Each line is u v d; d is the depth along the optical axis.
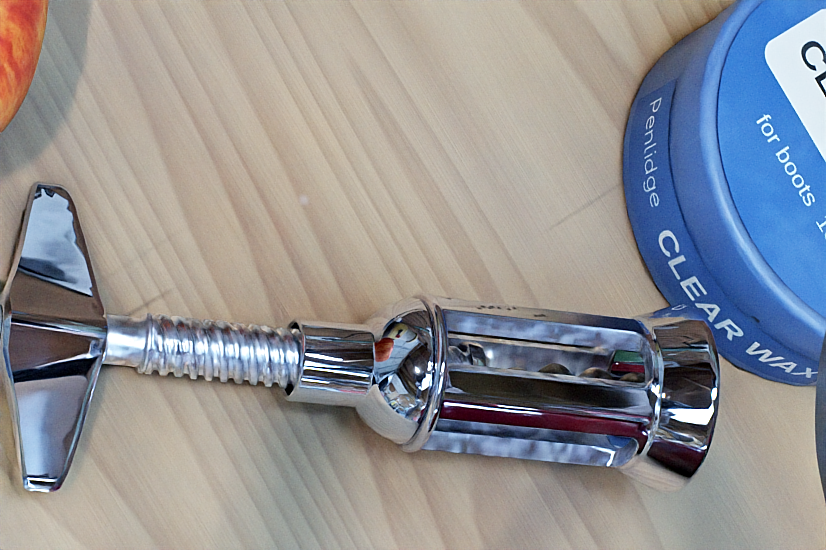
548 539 0.487
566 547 0.489
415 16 0.505
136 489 0.446
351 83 0.493
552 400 0.456
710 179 0.488
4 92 0.397
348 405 0.456
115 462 0.446
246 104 0.480
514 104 0.512
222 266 0.467
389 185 0.491
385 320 0.455
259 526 0.457
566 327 0.465
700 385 0.463
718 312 0.505
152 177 0.465
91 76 0.464
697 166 0.491
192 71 0.476
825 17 0.513
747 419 0.520
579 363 0.486
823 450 0.135
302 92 0.487
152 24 0.474
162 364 0.441
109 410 0.448
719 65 0.496
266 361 0.447
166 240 0.463
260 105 0.481
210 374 0.445
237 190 0.473
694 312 0.475
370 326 0.456
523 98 0.513
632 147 0.516
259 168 0.477
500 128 0.508
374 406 0.453
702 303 0.507
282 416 0.465
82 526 0.439
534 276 0.503
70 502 0.439
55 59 0.461
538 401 0.455
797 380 0.521
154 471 0.449
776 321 0.494
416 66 0.502
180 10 0.478
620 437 0.491
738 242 0.486
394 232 0.489
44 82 0.459
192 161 0.470
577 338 0.466
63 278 0.441
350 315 0.479
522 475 0.488
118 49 0.469
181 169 0.469
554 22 0.523
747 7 0.504
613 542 0.495
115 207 0.459
